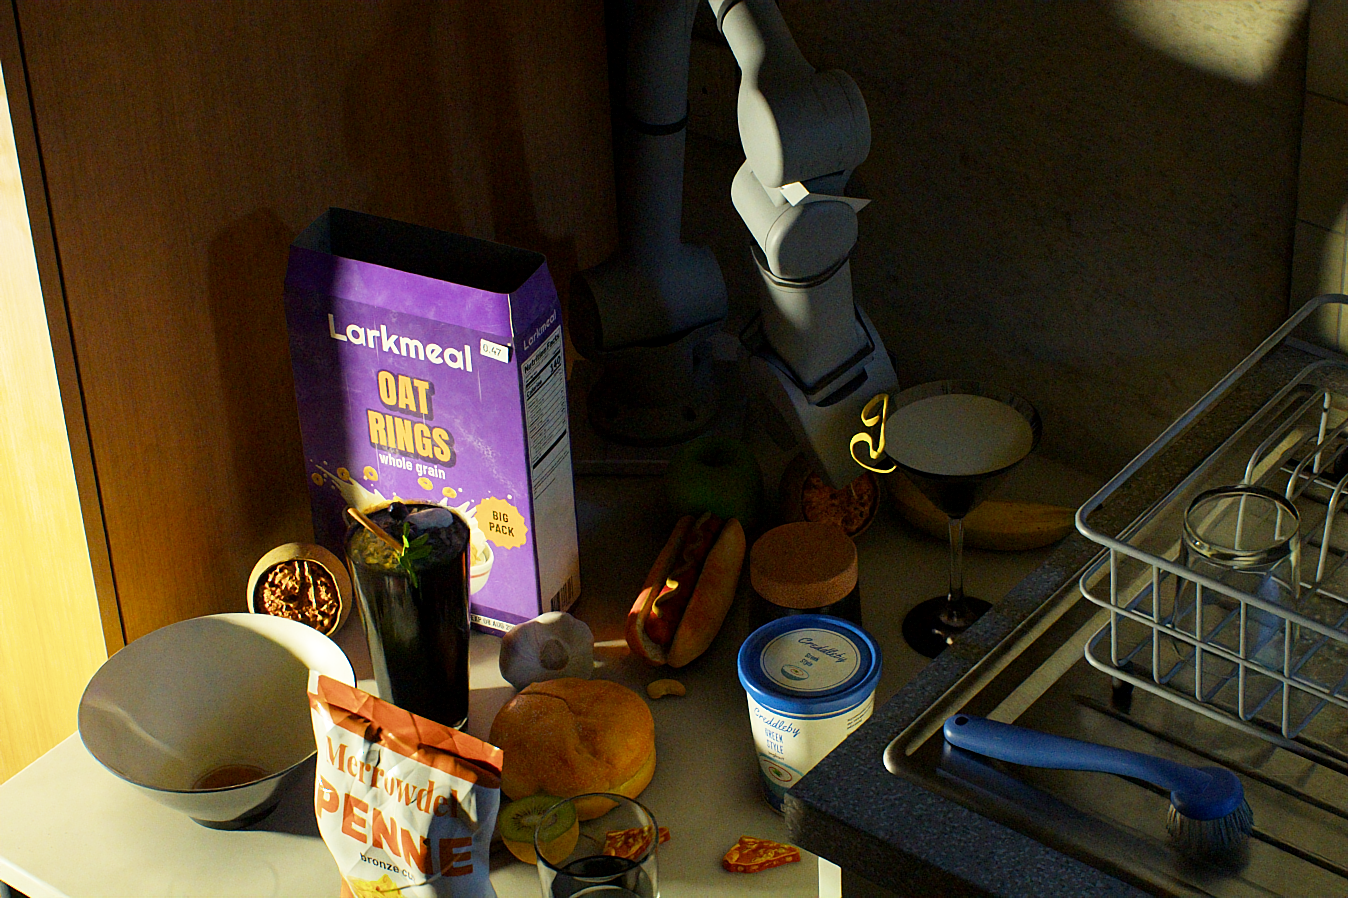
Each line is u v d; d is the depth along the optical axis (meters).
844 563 2.209
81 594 2.349
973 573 2.397
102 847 2.190
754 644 2.160
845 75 2.115
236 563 2.449
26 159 2.141
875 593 2.382
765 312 2.238
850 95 2.105
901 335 2.584
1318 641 2.003
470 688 2.313
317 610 2.336
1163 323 2.401
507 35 2.501
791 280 2.188
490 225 2.563
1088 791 1.938
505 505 2.283
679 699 2.292
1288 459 2.165
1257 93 2.246
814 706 2.104
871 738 1.981
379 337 2.252
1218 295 2.354
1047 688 2.019
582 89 2.600
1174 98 2.295
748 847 2.148
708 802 2.200
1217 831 1.874
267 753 2.241
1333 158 2.218
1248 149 2.274
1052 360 2.491
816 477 2.397
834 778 1.952
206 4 2.226
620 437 2.527
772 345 2.270
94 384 2.262
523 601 2.327
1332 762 1.908
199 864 2.171
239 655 2.253
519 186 2.576
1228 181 2.299
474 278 2.273
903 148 2.486
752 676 2.131
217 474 2.398
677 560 2.364
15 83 2.110
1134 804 1.926
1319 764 1.948
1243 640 1.902
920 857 1.891
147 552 2.364
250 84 2.288
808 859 2.148
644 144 2.375
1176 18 2.260
